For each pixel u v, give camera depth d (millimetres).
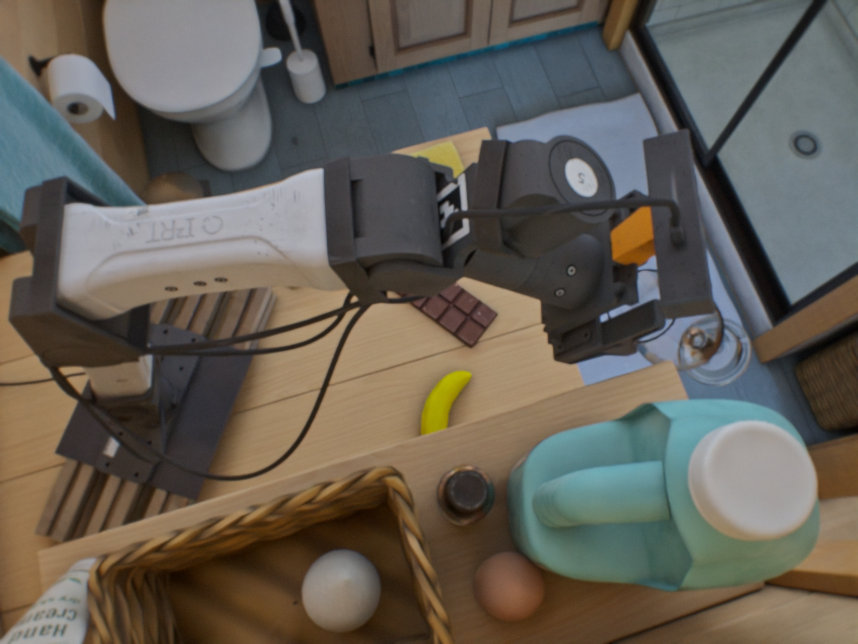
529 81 2112
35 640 341
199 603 430
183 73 1568
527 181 355
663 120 2001
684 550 275
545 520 330
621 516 262
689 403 292
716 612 424
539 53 2147
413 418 871
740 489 216
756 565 262
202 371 842
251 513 375
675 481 242
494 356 898
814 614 349
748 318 1852
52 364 500
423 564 365
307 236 382
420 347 901
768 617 373
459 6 1877
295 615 428
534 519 353
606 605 436
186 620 427
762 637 340
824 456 1627
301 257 381
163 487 797
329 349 900
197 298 879
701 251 390
